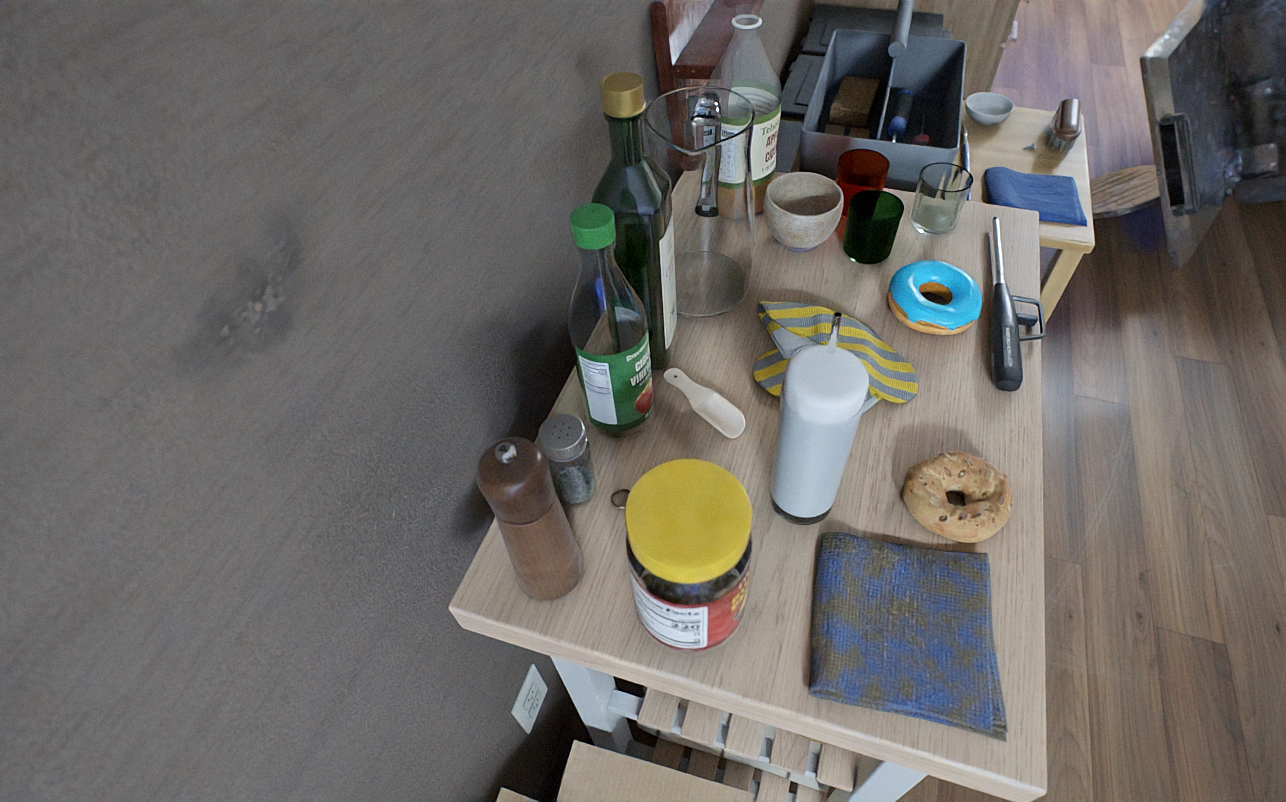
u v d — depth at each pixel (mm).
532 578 541
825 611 549
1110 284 2049
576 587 580
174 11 322
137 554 364
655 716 910
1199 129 1876
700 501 453
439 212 556
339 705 570
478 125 582
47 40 277
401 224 514
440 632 715
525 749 1069
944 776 514
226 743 456
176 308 355
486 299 659
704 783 939
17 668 319
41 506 313
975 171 1062
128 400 341
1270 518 1567
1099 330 1936
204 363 378
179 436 373
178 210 345
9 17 264
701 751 1138
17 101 272
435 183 543
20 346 292
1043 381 1829
